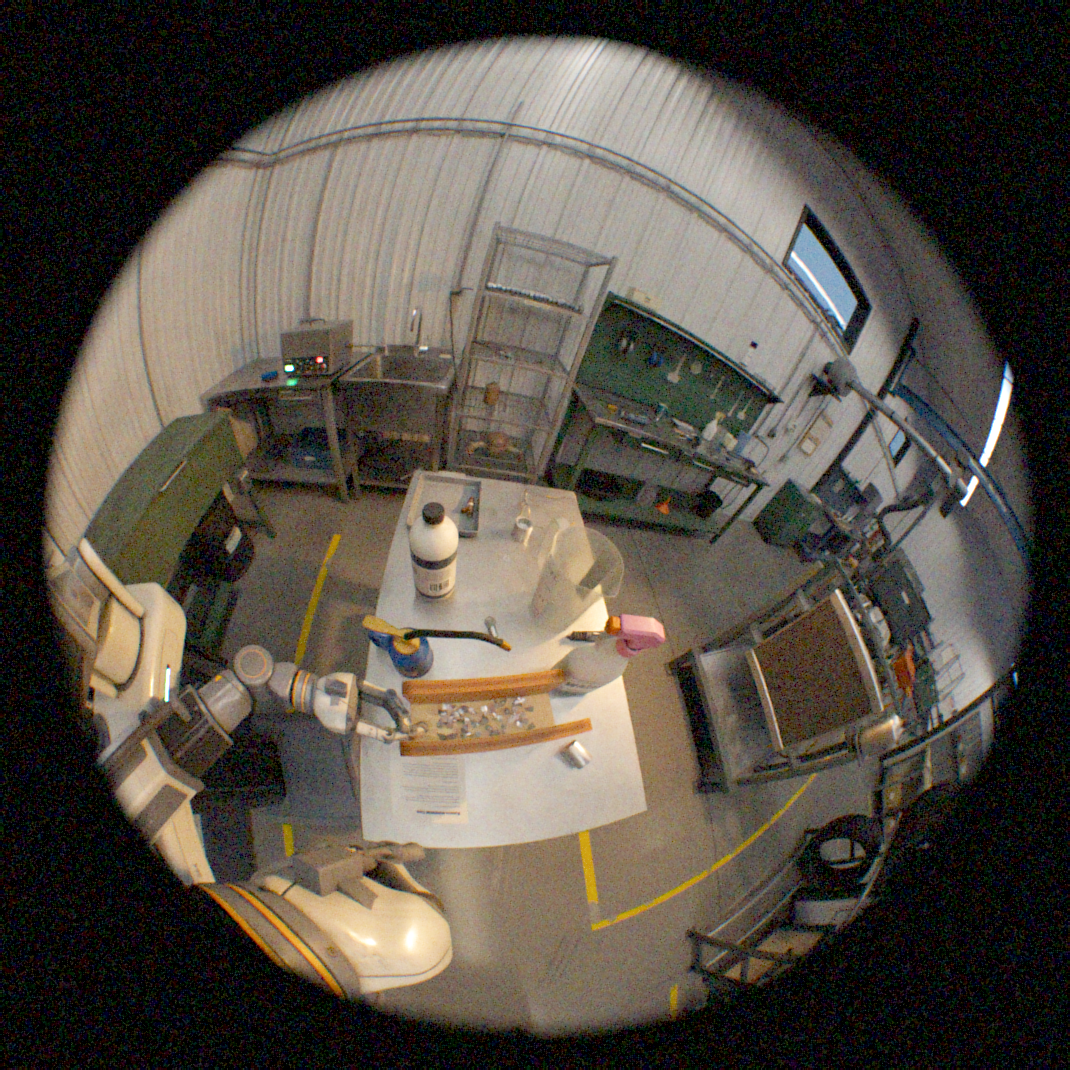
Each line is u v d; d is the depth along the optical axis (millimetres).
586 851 771
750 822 859
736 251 992
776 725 856
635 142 450
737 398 1947
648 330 1546
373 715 368
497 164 629
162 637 135
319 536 1466
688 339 1579
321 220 611
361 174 446
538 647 550
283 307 969
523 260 1188
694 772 1125
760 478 1976
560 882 636
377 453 1823
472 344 1446
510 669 504
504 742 275
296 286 909
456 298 1325
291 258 729
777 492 2975
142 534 289
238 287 617
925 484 2488
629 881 646
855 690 536
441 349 1545
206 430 590
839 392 1463
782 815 854
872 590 1340
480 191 770
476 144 480
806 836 650
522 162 629
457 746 257
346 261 919
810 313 1202
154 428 427
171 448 456
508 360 1714
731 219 785
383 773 309
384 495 1847
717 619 1973
